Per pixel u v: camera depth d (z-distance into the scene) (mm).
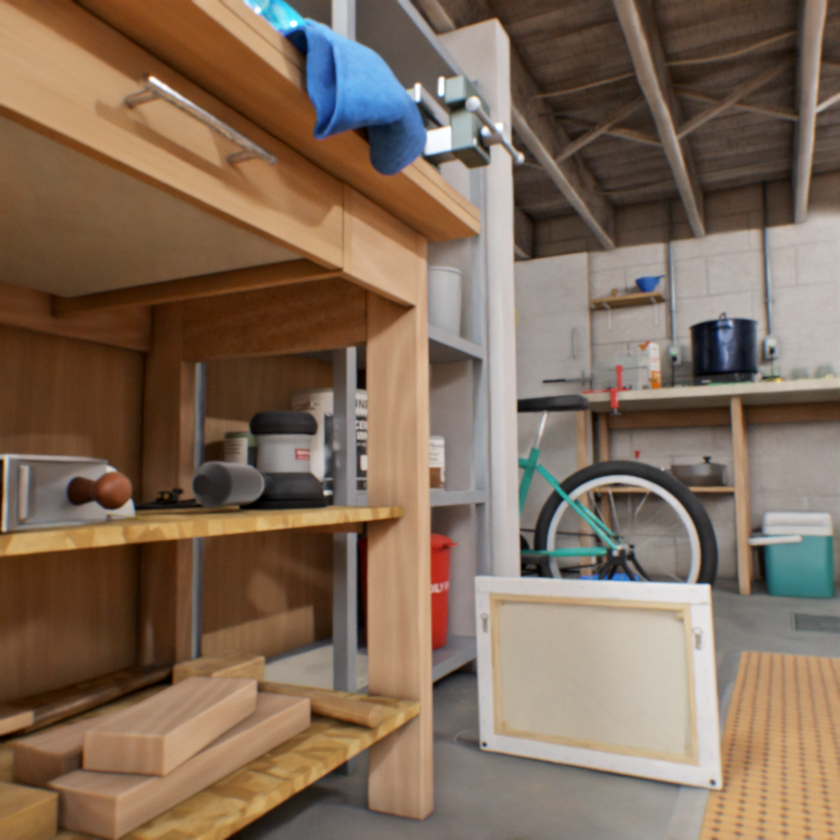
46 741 810
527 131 2654
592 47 2550
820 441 3541
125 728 734
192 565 1324
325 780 1212
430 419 2003
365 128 840
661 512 3830
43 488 666
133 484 1333
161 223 814
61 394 1208
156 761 710
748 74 2729
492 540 1903
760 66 2677
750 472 3663
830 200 3596
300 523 871
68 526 643
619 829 1031
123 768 716
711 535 1992
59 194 730
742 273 3744
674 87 2784
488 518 1871
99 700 1053
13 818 631
